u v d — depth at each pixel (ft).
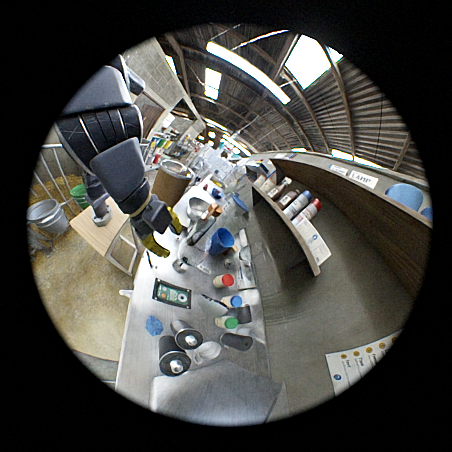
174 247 1.146
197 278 1.078
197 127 8.586
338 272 0.355
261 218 2.448
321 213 1.023
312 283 0.671
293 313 0.556
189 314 0.572
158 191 2.652
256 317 0.921
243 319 0.730
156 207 0.190
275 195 1.753
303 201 1.090
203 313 0.692
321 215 1.015
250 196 3.531
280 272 1.289
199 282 1.051
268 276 1.434
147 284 0.497
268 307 0.975
